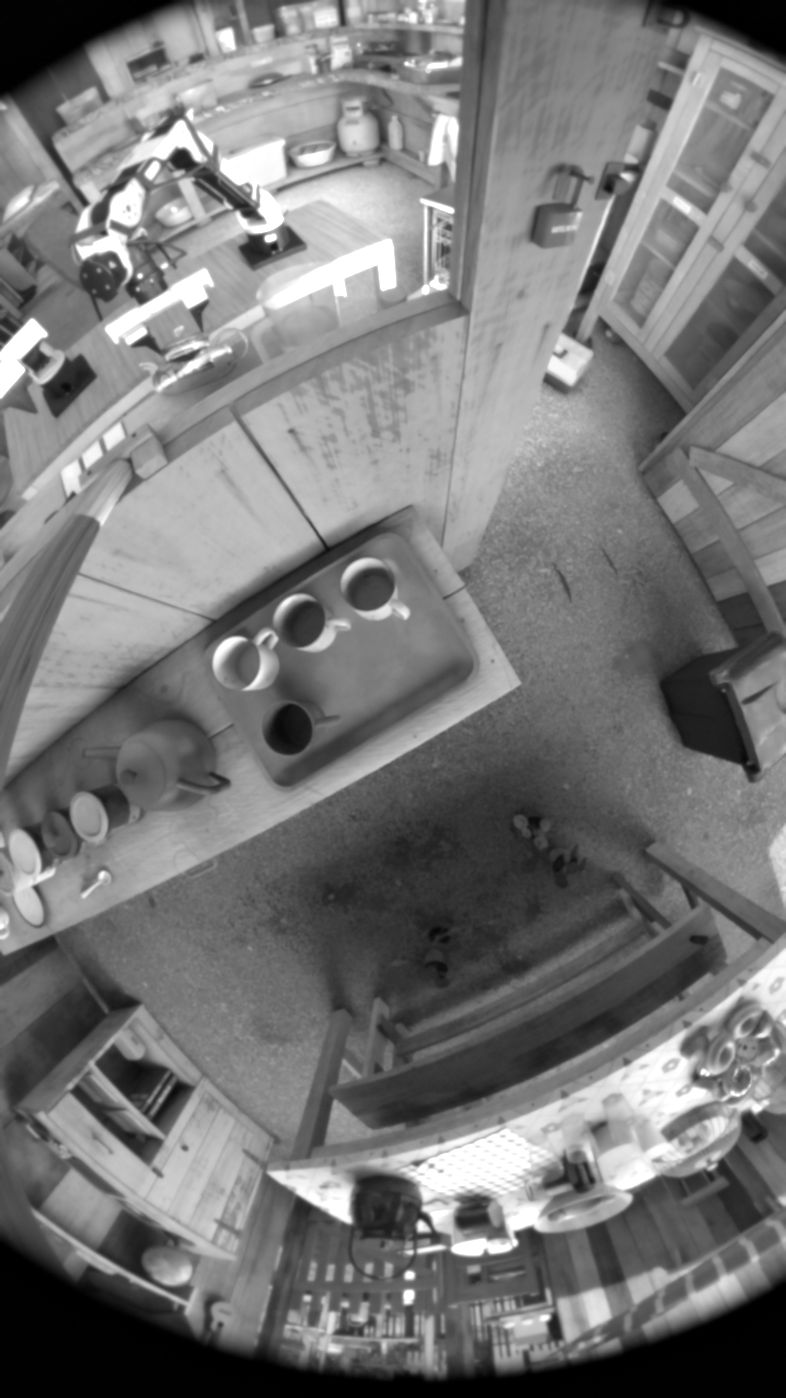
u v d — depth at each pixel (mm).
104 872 633
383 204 1562
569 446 1445
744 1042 532
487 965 1328
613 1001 886
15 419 584
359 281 1508
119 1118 811
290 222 609
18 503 1171
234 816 644
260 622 650
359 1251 746
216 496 383
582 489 1433
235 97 753
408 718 631
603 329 1488
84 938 1325
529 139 133
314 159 1450
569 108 104
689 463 1128
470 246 240
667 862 1200
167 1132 873
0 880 512
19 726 501
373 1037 1091
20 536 572
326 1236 859
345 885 1350
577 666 1391
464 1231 438
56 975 1162
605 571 1414
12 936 621
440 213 999
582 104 100
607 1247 726
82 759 650
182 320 590
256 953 1331
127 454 286
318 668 656
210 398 307
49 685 475
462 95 105
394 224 1544
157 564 423
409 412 428
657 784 1367
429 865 1351
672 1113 550
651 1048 578
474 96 103
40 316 1556
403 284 1505
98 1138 590
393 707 652
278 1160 1235
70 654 452
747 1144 974
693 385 1139
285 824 1364
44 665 427
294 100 1011
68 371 535
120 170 197
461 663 652
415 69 607
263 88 758
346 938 1337
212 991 1317
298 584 644
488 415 516
